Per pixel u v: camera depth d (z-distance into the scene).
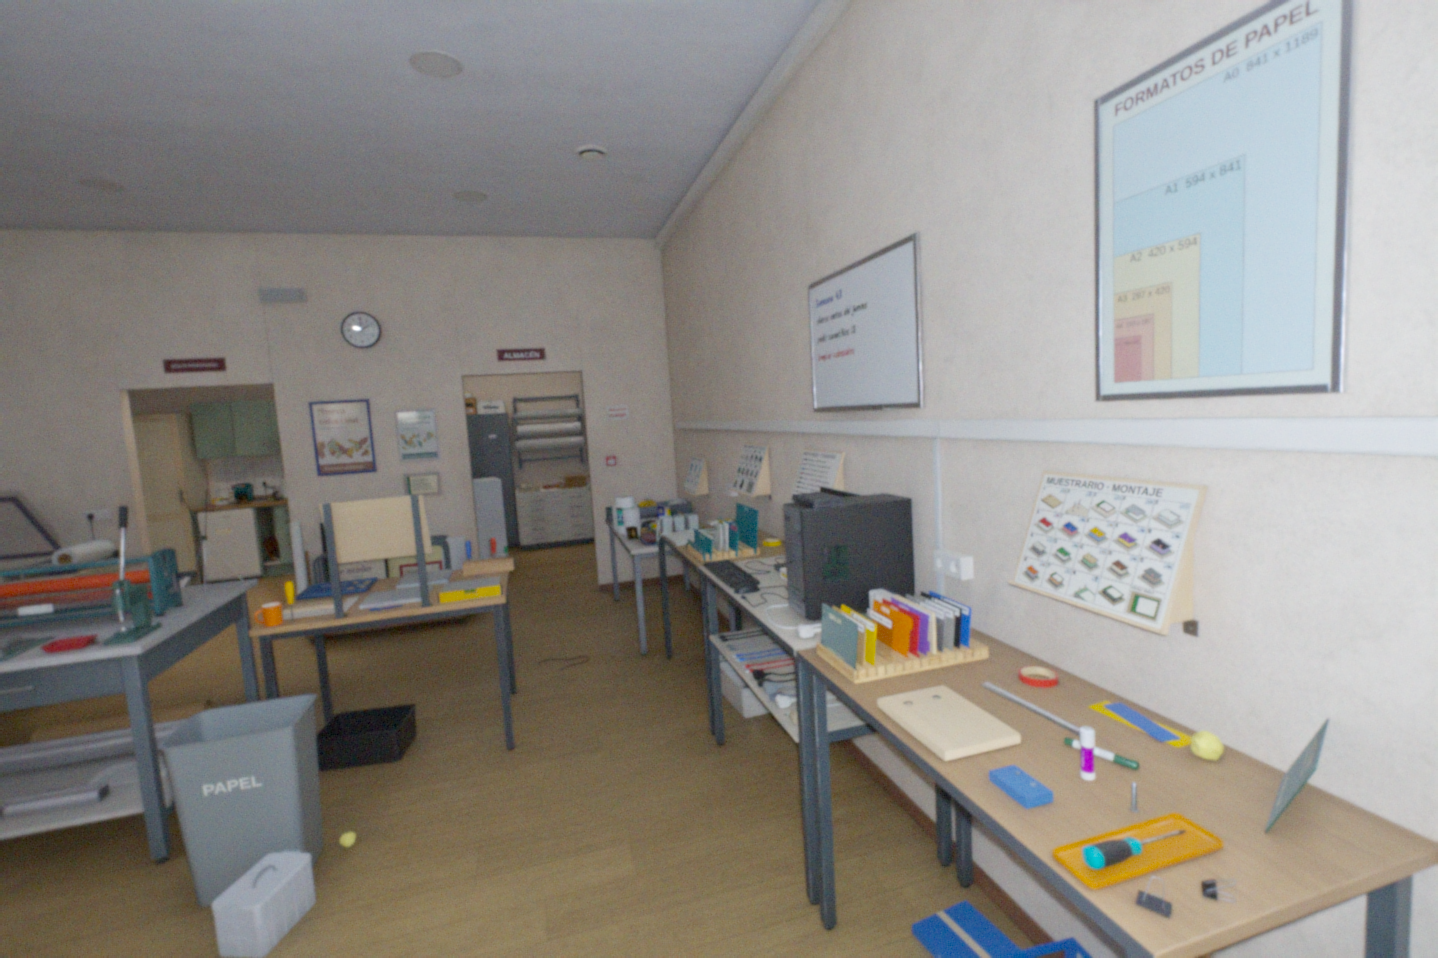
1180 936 0.887
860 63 2.485
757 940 2.025
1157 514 1.415
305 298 5.319
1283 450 1.169
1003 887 2.082
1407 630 1.050
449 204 4.816
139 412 7.716
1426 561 1.021
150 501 7.355
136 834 2.774
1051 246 1.678
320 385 5.414
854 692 1.694
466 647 4.865
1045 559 1.667
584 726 3.502
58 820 2.524
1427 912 1.056
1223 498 1.313
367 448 5.544
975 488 2.048
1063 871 1.020
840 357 2.820
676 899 2.216
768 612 2.398
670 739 3.306
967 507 2.094
